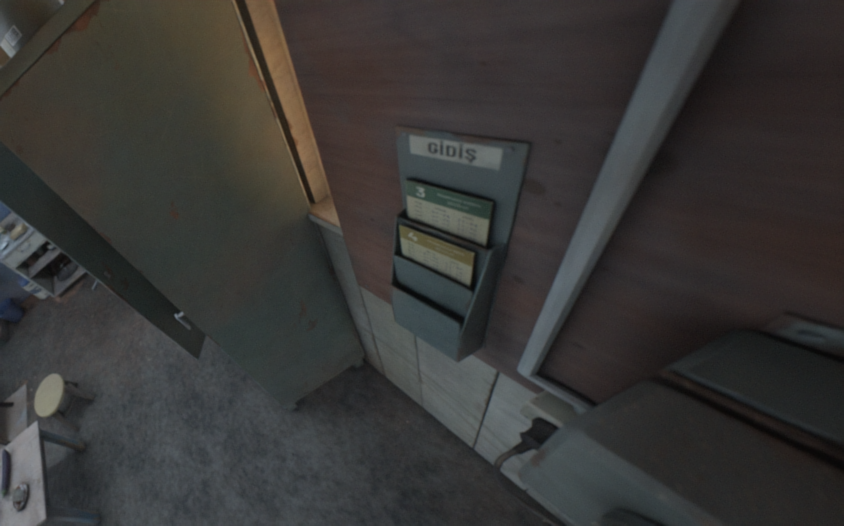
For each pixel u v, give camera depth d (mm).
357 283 804
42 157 483
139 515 1475
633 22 179
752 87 164
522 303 391
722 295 232
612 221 243
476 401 729
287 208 685
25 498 1408
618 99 205
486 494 926
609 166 219
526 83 237
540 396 451
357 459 1138
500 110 263
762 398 211
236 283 774
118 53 436
